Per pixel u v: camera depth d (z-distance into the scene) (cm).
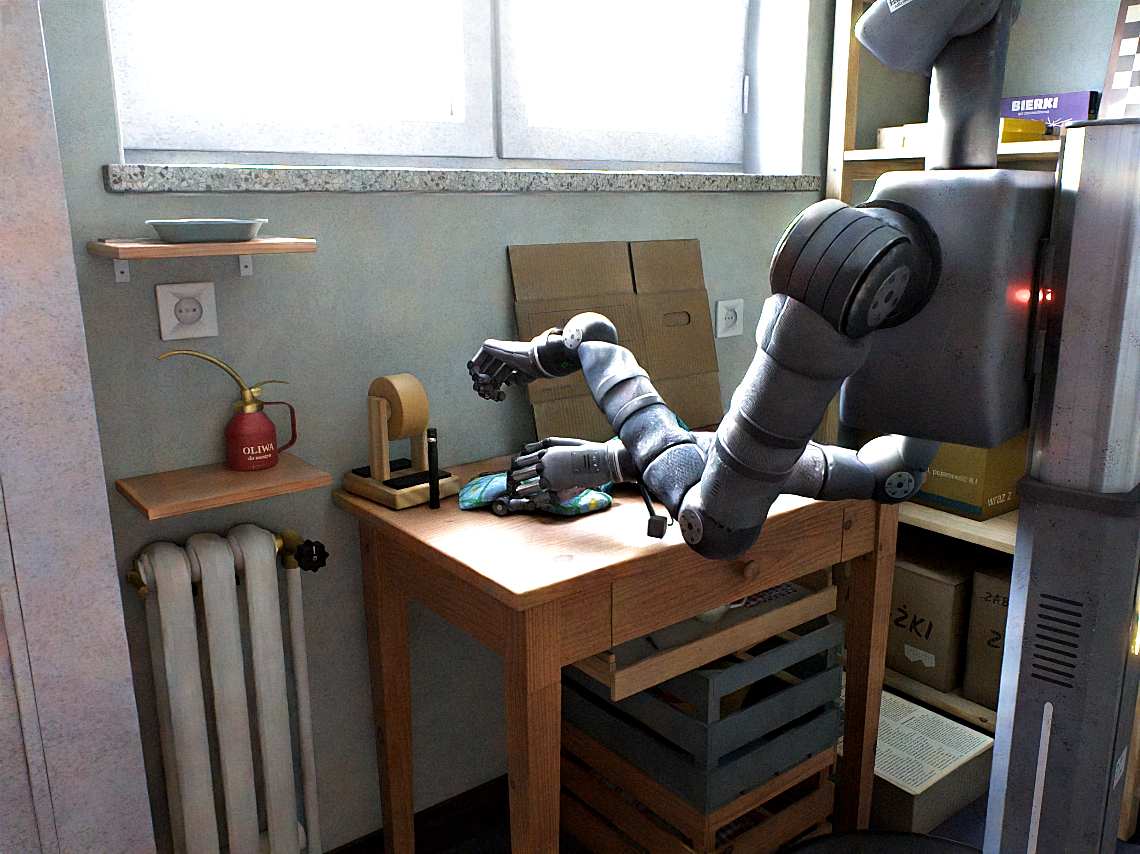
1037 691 98.2
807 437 96.1
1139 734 177.4
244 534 138.2
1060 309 92.1
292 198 143.3
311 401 150.9
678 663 147.8
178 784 143.5
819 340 87.3
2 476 116.5
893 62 96.1
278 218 142.5
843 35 205.2
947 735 198.8
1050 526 94.5
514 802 127.6
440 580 138.0
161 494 128.0
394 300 156.6
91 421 121.9
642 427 114.3
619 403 116.8
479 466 166.1
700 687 149.1
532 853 126.5
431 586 140.6
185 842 138.8
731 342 208.1
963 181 88.1
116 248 114.7
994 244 87.2
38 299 116.8
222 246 121.7
